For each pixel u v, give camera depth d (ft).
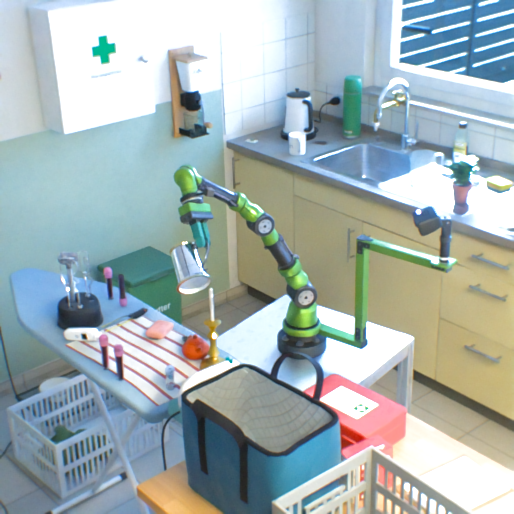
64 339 9.854
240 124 15.448
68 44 12.382
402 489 6.957
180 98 14.426
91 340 9.758
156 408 8.660
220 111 15.114
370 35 15.169
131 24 12.908
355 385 8.500
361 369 10.161
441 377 13.435
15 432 12.581
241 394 7.910
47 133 13.192
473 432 12.987
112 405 13.651
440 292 12.938
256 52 15.184
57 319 10.251
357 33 15.199
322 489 7.144
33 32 12.508
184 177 9.168
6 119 12.729
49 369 14.497
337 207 14.003
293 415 7.564
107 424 10.504
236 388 7.855
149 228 14.923
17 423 12.290
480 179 13.487
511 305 12.060
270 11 15.145
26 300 10.676
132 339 9.806
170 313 14.414
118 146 14.036
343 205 13.888
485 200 12.773
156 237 15.076
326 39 15.770
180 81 14.196
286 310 11.406
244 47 14.988
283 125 15.383
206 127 14.244
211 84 14.823
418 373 14.066
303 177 14.389
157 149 14.528
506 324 12.221
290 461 6.782
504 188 12.969
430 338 13.358
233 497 7.207
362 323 9.994
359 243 9.607
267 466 6.760
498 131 13.656
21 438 12.373
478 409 13.357
